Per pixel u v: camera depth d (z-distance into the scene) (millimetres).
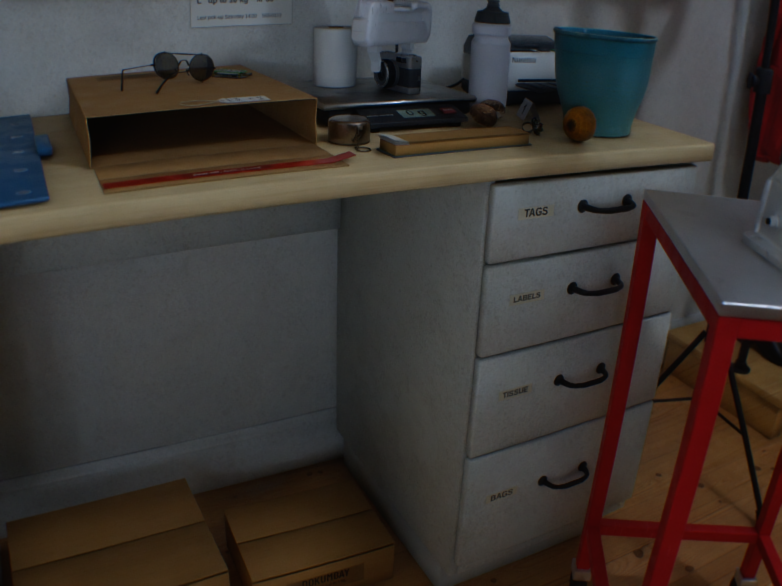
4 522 1525
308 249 1649
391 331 1465
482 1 1613
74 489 1576
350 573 1453
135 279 1491
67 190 870
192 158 1003
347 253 1606
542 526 1438
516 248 1139
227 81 1199
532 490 1378
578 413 1355
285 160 1001
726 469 1854
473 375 1215
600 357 1325
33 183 861
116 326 1508
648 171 1213
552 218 1150
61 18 1244
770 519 1315
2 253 1307
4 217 777
